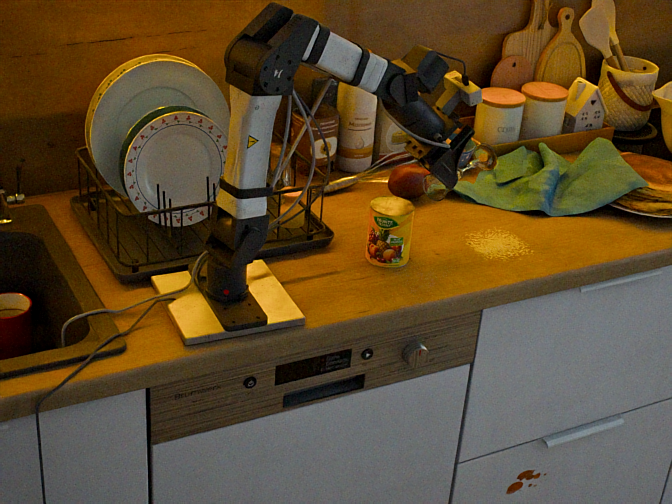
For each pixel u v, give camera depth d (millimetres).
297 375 1705
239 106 1548
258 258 1828
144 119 1802
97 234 1865
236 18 2005
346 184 2084
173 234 1884
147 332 1614
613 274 1926
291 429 1759
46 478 1571
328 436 1807
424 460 1954
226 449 1712
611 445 2214
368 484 1913
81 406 1541
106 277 1747
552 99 2260
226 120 1929
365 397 1805
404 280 1803
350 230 1950
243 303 1660
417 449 1931
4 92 1864
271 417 1725
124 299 1692
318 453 1815
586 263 1899
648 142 2418
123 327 1621
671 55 2586
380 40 2177
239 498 1777
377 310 1713
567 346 1996
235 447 1719
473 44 2292
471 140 2224
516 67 2326
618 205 2077
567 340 1987
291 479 1814
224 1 1978
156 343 1590
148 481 1691
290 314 1660
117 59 1933
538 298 1895
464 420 1958
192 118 1812
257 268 1778
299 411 1748
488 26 2288
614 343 2059
